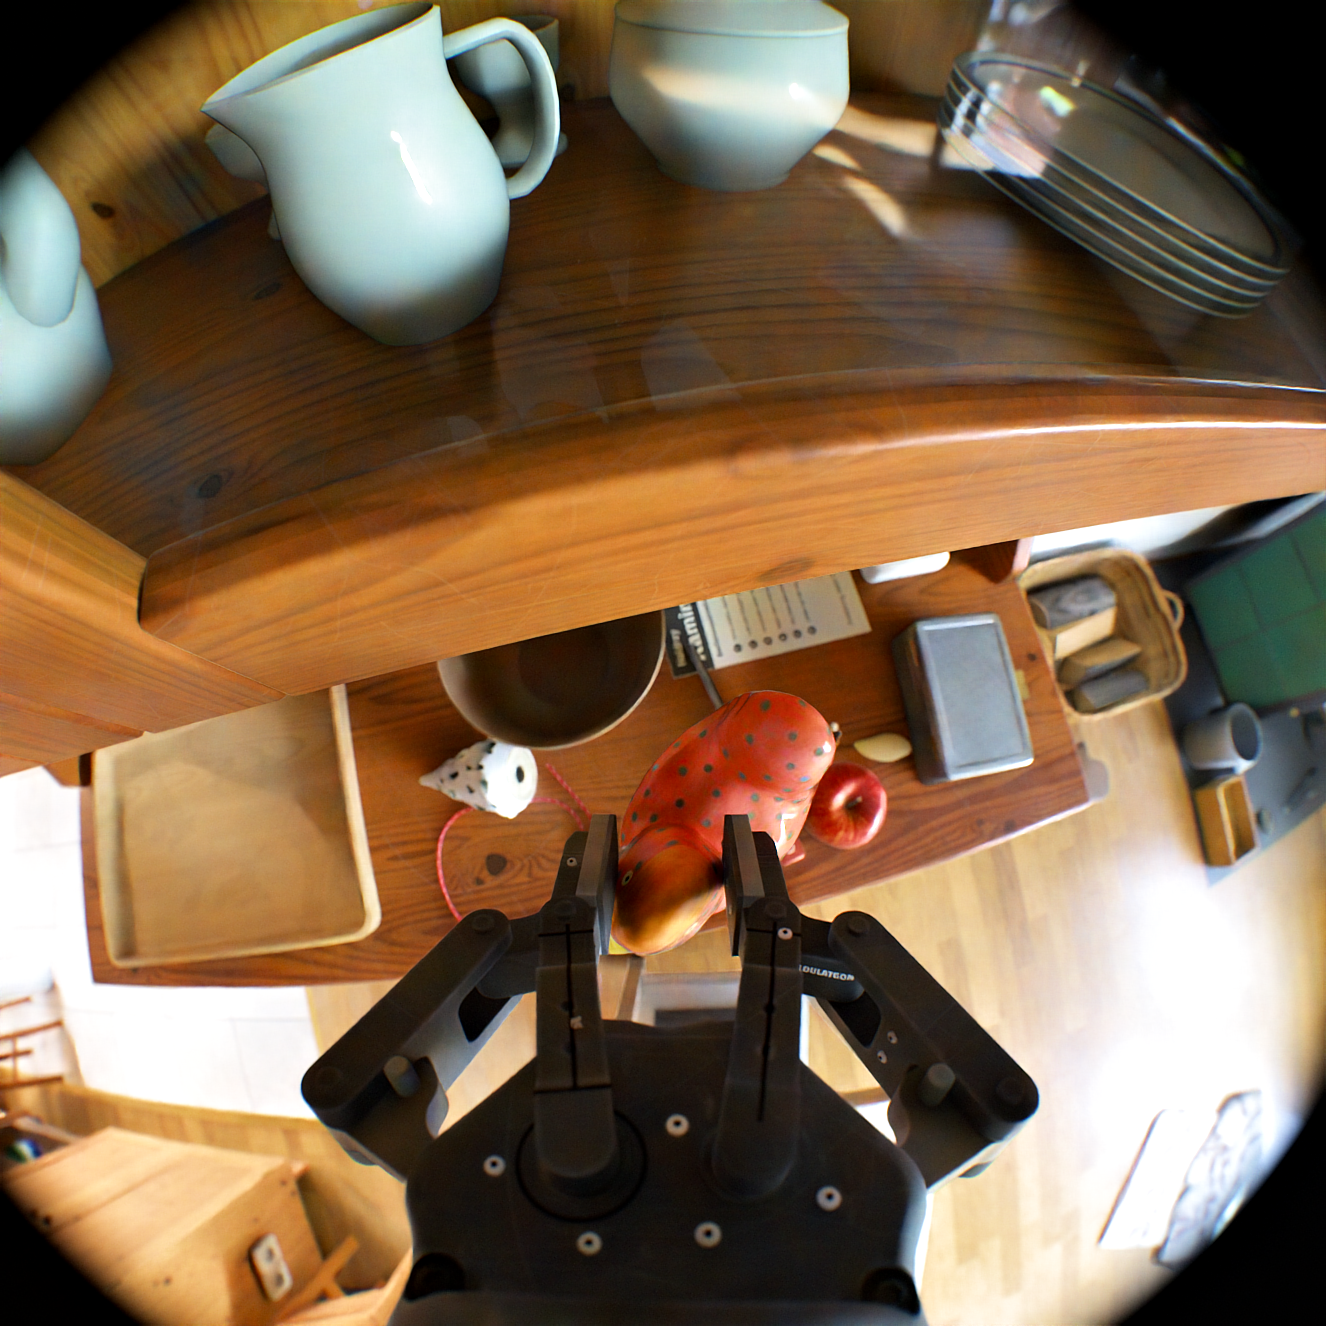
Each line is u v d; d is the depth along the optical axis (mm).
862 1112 456
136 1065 1185
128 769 539
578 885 132
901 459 94
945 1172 64
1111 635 1375
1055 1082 1057
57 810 1431
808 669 531
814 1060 1149
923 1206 57
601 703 513
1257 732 1066
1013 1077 70
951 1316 868
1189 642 1344
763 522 110
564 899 126
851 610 543
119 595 86
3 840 1411
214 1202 789
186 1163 949
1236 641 1115
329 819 510
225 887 496
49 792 1452
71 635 82
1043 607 1188
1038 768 488
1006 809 480
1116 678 1130
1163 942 1121
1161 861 1185
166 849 510
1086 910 1179
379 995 1247
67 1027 1214
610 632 538
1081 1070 1055
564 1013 90
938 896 1233
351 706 550
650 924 140
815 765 158
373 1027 90
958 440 91
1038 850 1238
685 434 91
